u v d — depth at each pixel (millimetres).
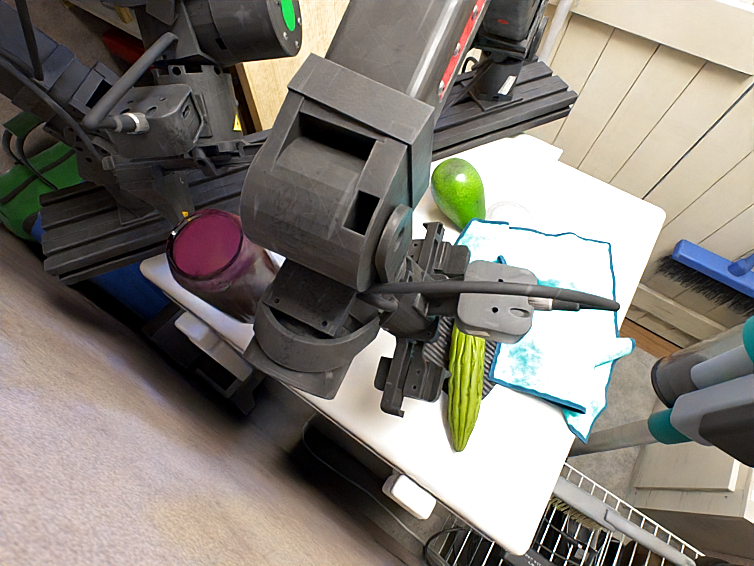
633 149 939
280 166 161
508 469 386
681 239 1016
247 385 1077
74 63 345
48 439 183
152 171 309
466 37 189
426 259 336
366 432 401
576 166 1060
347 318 223
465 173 467
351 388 420
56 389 251
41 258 1170
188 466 305
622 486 1140
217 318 455
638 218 538
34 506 133
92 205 477
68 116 334
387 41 164
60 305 590
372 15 166
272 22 252
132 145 233
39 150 1213
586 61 858
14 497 130
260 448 755
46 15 1061
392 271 200
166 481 242
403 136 152
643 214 542
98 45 1199
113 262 469
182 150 238
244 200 166
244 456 537
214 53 279
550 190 558
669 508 941
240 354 541
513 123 583
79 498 157
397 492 388
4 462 144
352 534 594
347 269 163
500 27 432
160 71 284
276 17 256
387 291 197
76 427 219
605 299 203
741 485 797
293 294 211
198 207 486
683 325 1232
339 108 158
